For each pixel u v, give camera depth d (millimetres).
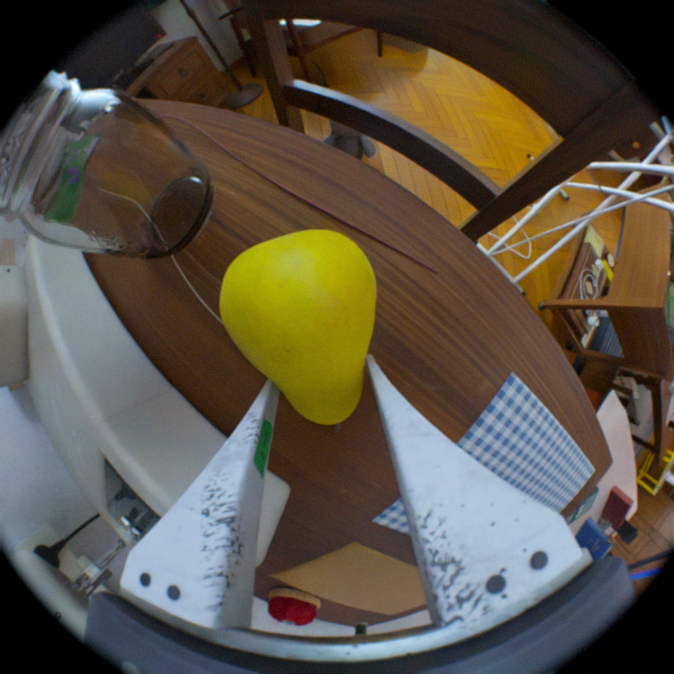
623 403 534
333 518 149
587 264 572
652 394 371
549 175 109
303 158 116
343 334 71
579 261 596
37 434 130
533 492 131
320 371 77
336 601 178
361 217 119
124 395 95
